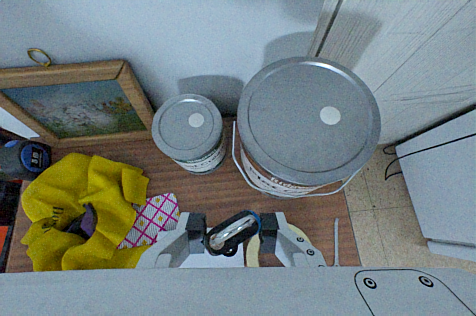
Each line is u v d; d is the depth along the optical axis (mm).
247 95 270
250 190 433
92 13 270
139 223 419
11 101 361
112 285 80
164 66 355
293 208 422
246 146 257
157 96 422
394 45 454
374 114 259
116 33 296
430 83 617
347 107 265
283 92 273
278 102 270
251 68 378
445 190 883
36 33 288
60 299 76
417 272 88
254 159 256
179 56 340
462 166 809
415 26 412
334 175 242
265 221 127
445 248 916
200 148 326
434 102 740
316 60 281
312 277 84
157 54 333
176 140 333
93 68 321
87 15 272
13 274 86
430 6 375
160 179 444
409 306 76
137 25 288
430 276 86
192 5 271
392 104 719
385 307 75
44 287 80
